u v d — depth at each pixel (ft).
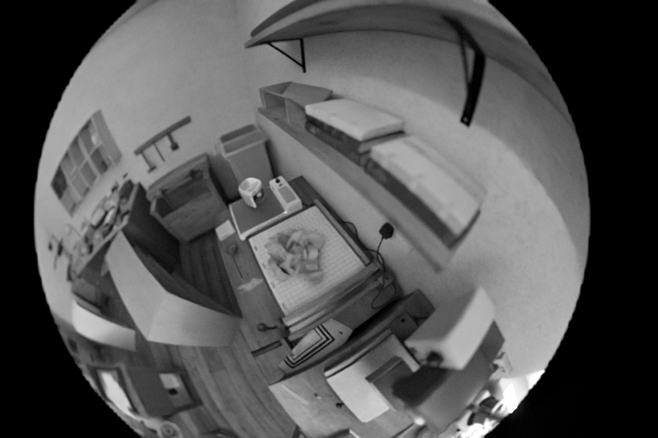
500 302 0.716
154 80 2.351
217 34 2.439
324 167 2.732
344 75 1.329
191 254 5.507
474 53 0.303
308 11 0.459
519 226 0.530
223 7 1.692
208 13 1.636
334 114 1.084
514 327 0.498
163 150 4.076
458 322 0.481
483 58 0.275
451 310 0.640
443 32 0.289
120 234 2.563
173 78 2.739
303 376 1.285
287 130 1.596
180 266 5.194
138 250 3.081
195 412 1.859
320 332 1.896
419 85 0.807
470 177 0.743
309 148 1.373
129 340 2.690
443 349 0.446
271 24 0.813
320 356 1.688
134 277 1.919
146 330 1.389
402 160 0.827
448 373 0.391
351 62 1.151
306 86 1.757
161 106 3.101
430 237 0.755
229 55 3.215
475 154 0.715
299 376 1.286
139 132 3.083
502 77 0.251
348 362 1.241
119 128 2.423
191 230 5.243
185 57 2.473
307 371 1.321
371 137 0.986
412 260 1.775
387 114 1.105
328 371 1.199
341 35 0.987
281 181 3.227
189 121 4.019
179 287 3.155
